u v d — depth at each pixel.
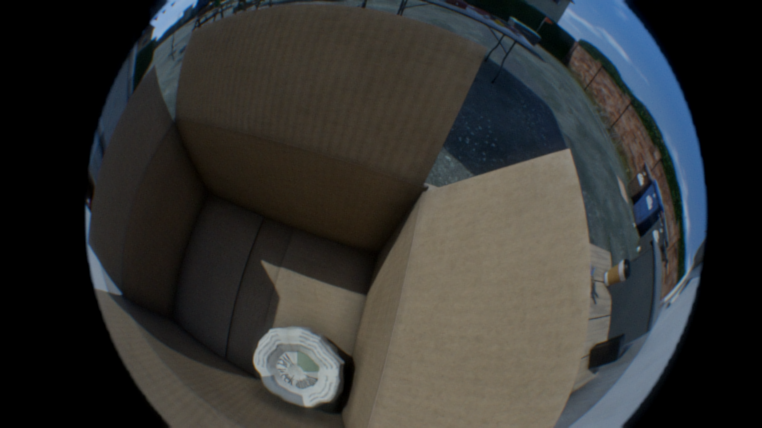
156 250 0.173
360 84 0.148
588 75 4.493
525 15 4.789
